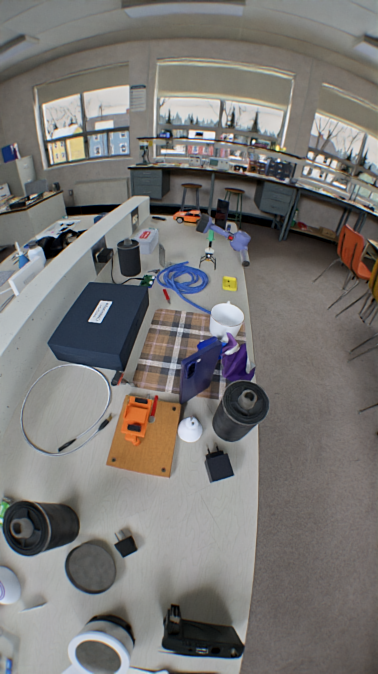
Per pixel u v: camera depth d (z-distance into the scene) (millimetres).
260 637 441
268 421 1198
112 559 249
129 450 367
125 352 479
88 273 669
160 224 1100
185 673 113
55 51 1048
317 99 1605
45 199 1884
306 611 504
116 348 449
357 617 407
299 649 358
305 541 756
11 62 898
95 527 281
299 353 1551
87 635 121
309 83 1444
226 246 951
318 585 589
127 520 296
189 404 448
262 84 1673
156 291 689
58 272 542
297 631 435
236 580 235
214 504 323
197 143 2334
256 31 889
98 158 2813
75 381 463
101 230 743
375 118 1525
